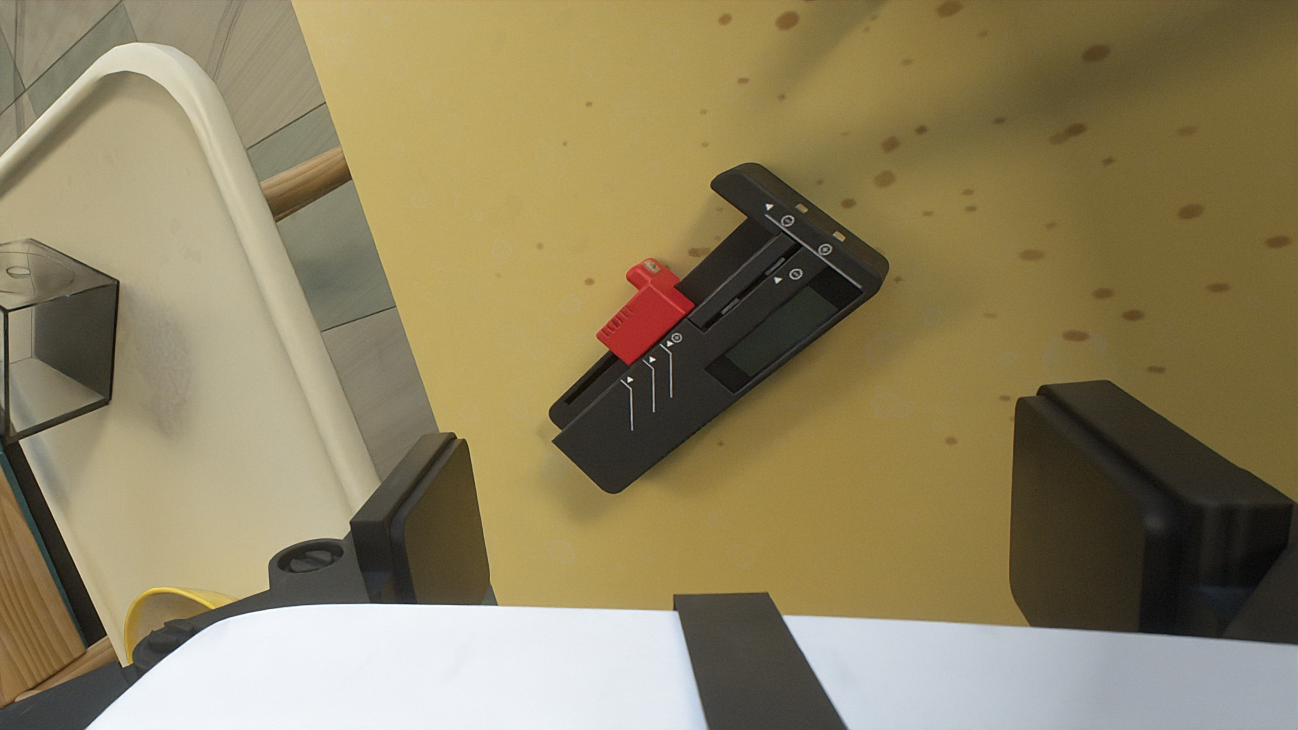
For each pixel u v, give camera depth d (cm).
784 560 28.5
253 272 37.7
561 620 7.0
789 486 27.6
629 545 31.9
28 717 10.5
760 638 5.9
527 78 28.2
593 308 29.5
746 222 24.6
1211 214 20.1
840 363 25.4
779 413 27.0
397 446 127.9
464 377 33.9
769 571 29.0
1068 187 21.2
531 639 6.7
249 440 42.7
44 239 47.4
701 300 26.1
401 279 34.1
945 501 25.1
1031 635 5.6
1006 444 23.7
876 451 25.7
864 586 27.2
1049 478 9.6
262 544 44.9
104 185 42.7
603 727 5.3
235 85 122.9
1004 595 25.0
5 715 10.7
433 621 7.5
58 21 140.9
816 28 23.1
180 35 125.9
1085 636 5.5
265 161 124.4
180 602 47.7
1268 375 20.5
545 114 28.2
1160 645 5.3
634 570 32.1
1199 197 20.1
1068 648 5.4
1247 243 19.9
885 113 22.8
